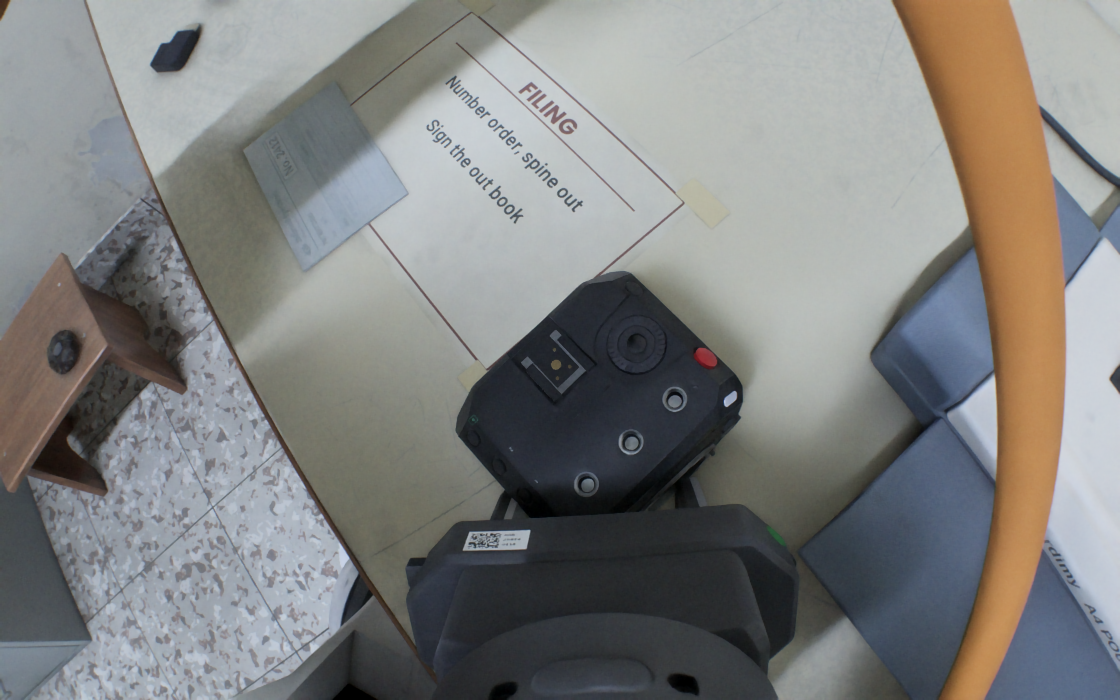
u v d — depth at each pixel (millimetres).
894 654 280
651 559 204
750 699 133
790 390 355
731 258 377
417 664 444
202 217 445
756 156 390
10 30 816
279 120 454
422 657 220
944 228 361
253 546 1180
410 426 383
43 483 1299
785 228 377
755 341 364
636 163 400
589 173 403
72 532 1255
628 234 390
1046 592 272
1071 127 361
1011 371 51
